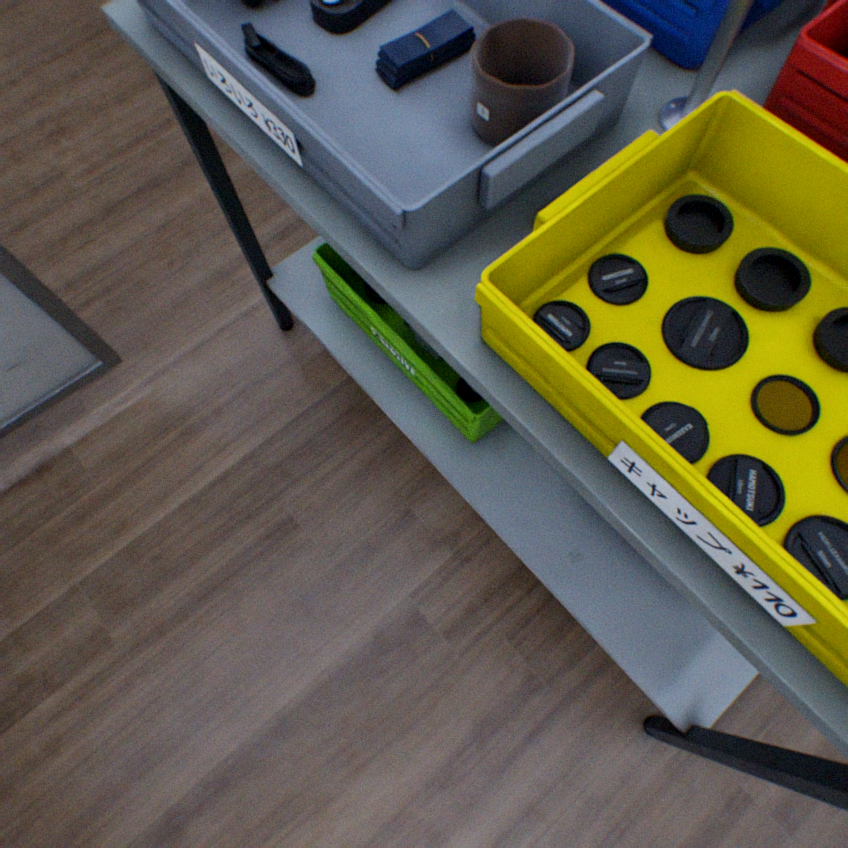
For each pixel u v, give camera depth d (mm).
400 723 1071
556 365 430
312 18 686
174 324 1388
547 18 609
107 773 1052
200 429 1290
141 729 1077
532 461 1047
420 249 530
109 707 1091
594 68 602
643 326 528
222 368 1343
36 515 1227
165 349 1364
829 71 533
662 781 1029
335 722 1074
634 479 454
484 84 549
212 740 1068
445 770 1042
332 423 1288
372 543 1191
